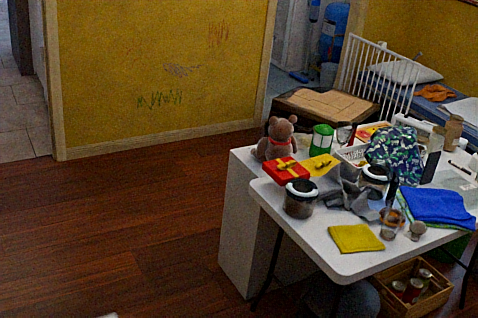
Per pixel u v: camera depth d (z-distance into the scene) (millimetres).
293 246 2391
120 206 2979
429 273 2486
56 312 2220
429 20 4330
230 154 2286
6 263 2452
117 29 3104
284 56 5274
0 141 3500
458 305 2494
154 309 2307
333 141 2443
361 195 1853
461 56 4107
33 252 2548
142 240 2730
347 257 1638
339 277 1571
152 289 2418
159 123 3616
